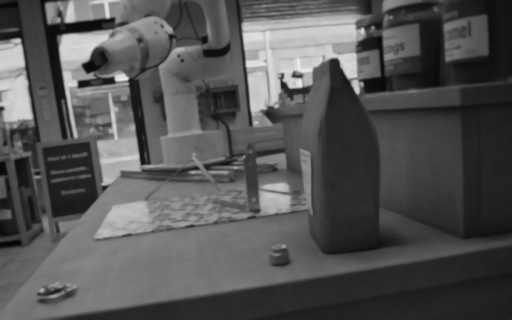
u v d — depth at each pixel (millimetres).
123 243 568
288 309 387
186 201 795
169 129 1161
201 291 381
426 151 475
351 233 431
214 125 5879
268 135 3675
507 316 472
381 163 583
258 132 3667
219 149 1193
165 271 443
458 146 419
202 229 593
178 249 514
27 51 5404
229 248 495
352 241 433
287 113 970
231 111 5631
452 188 438
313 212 444
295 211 629
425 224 498
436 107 434
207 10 1013
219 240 531
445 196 452
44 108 5541
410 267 396
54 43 5450
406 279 397
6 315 373
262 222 594
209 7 1003
